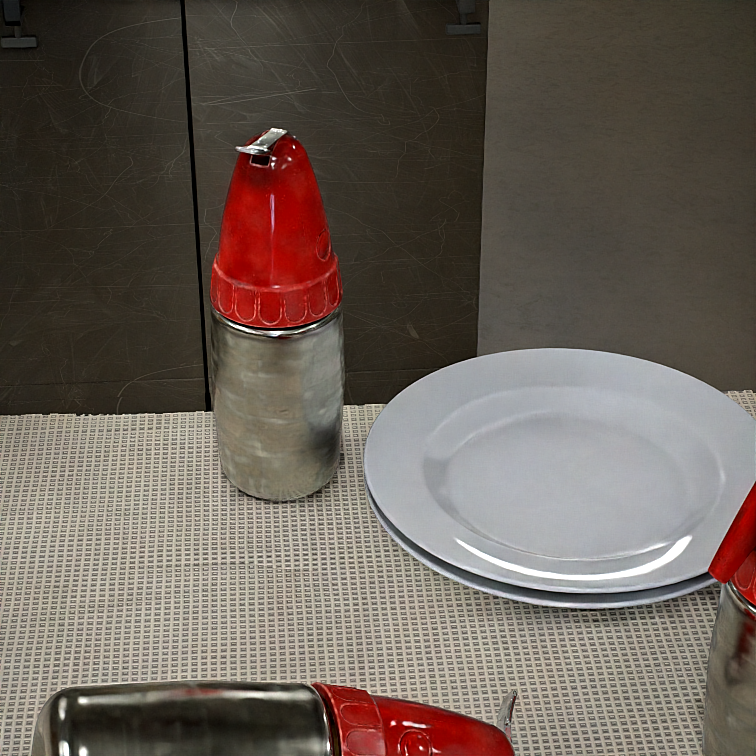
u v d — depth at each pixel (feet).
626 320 10.750
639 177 12.414
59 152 8.373
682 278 11.189
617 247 11.540
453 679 3.720
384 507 3.990
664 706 3.649
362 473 4.349
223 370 4.057
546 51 14.379
